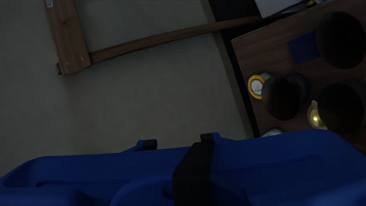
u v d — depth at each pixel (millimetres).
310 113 579
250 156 116
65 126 723
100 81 800
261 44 666
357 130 466
